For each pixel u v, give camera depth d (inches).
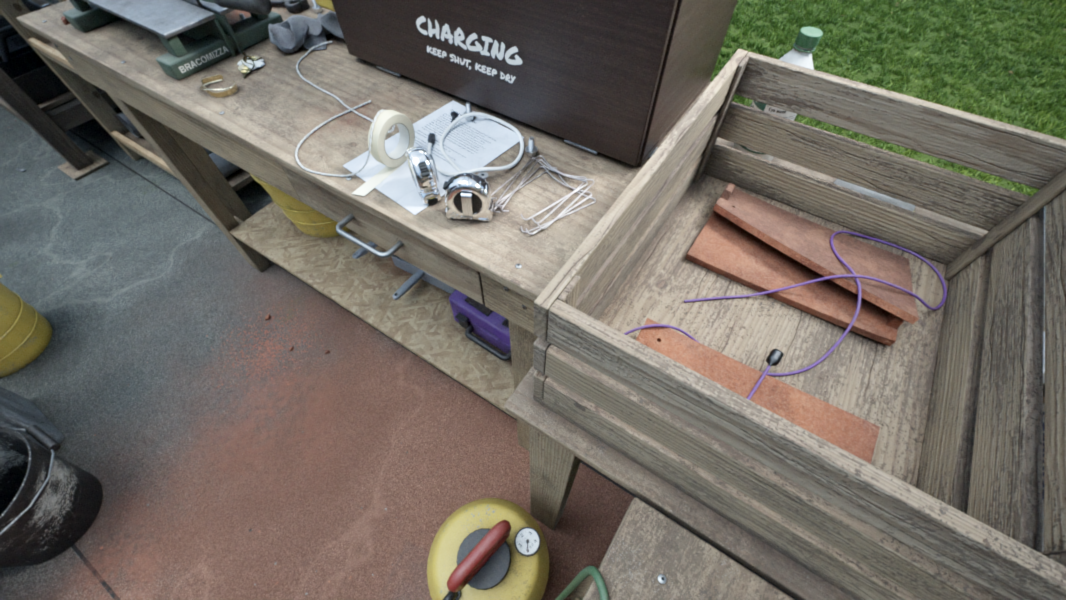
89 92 70.03
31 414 49.72
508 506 31.87
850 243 24.20
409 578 43.29
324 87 31.53
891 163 22.21
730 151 26.51
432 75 29.91
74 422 52.11
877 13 331.41
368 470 49.05
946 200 22.01
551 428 19.52
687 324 21.96
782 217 25.05
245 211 70.15
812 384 20.15
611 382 15.08
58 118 72.27
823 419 18.36
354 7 29.51
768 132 24.46
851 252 23.50
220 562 44.04
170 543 44.98
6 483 45.28
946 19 326.66
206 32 33.63
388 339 58.52
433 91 31.27
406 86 31.63
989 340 18.00
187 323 59.90
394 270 54.00
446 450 50.30
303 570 43.66
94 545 44.87
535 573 29.10
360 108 30.05
